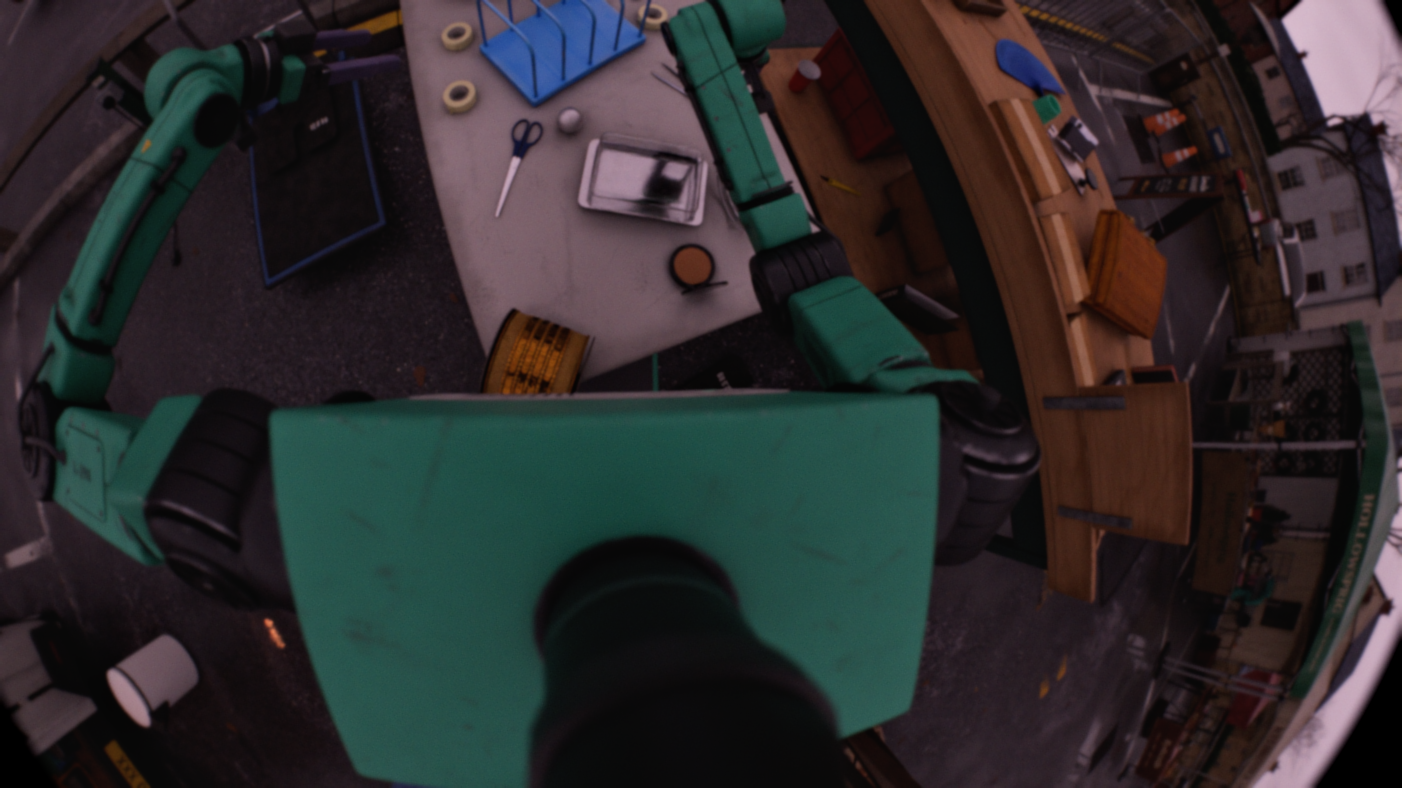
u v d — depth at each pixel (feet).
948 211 2.899
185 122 0.525
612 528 0.436
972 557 0.716
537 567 0.413
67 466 0.308
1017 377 2.727
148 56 2.451
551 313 2.164
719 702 0.193
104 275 0.448
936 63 2.347
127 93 2.087
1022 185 2.176
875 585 0.500
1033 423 2.551
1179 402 1.469
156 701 1.623
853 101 4.235
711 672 0.217
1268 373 8.525
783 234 1.401
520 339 1.718
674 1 2.515
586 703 0.200
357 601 0.359
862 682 0.484
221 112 0.608
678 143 2.408
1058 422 2.340
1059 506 2.405
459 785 0.347
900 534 0.514
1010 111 2.301
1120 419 1.871
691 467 0.461
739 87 1.317
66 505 0.288
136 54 2.184
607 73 2.354
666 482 0.453
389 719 0.343
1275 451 8.068
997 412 0.710
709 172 2.433
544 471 0.426
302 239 3.532
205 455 0.399
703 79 1.304
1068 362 2.184
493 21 2.221
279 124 3.433
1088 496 2.157
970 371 4.702
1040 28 7.916
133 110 2.335
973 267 2.853
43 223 2.092
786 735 0.167
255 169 3.402
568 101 2.284
